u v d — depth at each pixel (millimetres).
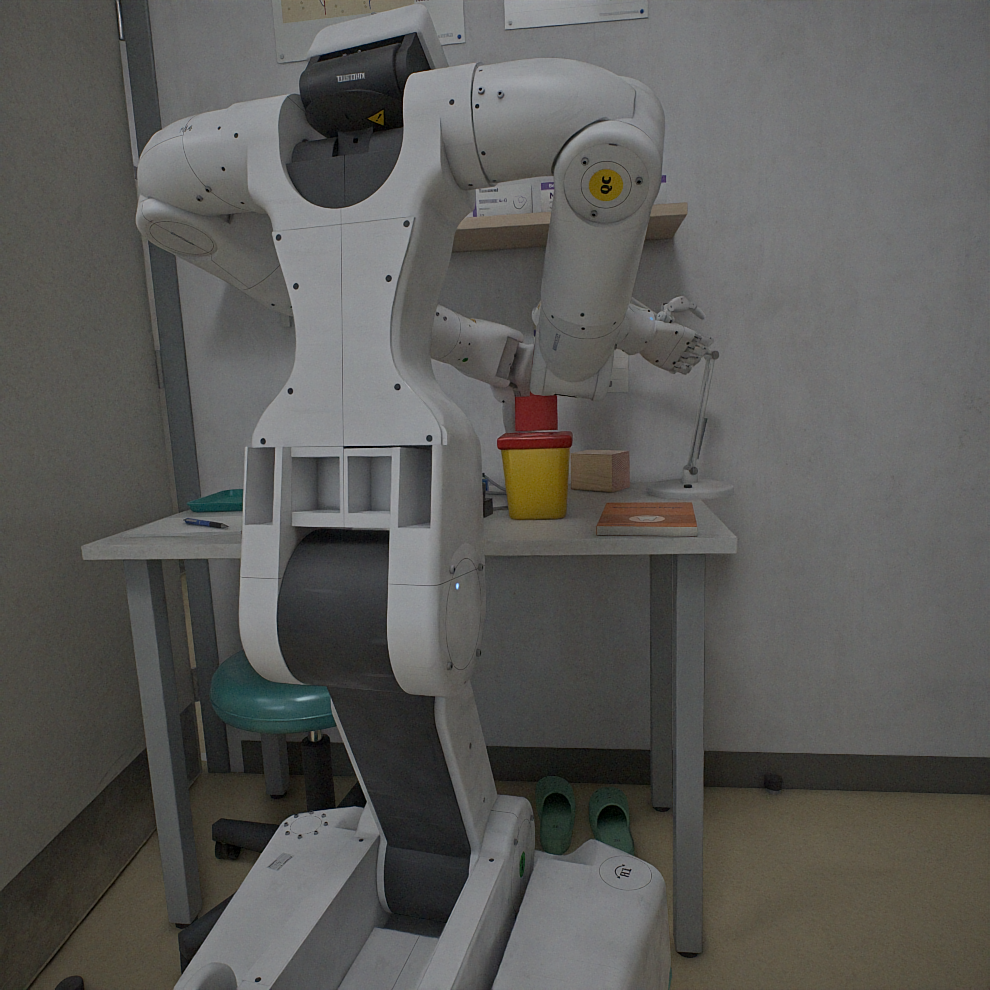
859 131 1494
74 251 1433
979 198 1489
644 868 917
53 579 1336
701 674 1161
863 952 1248
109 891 1479
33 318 1305
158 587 1278
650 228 1451
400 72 661
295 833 1018
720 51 1500
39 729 1284
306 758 1369
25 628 1256
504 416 1392
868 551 1633
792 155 1517
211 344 1735
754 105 1509
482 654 1785
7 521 1221
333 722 1215
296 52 1598
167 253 1701
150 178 733
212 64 1626
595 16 1515
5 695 1203
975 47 1445
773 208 1538
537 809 1673
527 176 664
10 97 1264
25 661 1254
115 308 1573
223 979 683
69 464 1394
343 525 668
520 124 616
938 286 1525
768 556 1662
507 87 612
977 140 1472
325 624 646
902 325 1546
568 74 606
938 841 1530
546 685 1779
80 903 1381
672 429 1640
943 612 1636
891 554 1628
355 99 651
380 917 905
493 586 1752
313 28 1585
